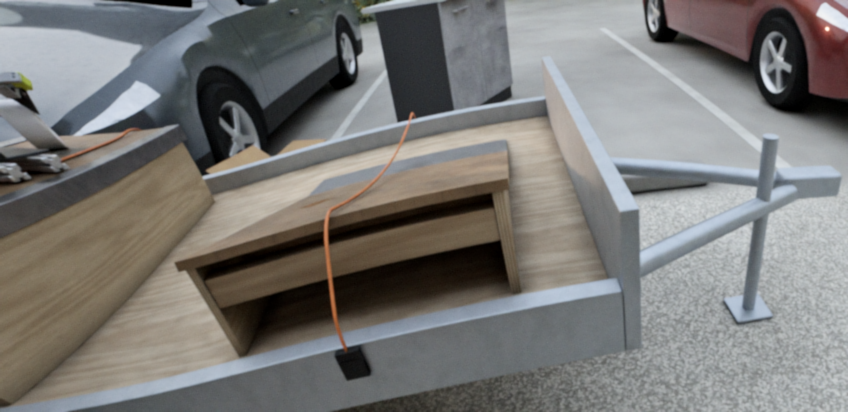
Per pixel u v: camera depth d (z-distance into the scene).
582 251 1.014
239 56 2.284
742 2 3.042
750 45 3.173
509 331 0.812
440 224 0.784
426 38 2.416
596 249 1.019
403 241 0.782
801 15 2.516
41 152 0.885
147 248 1.033
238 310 0.796
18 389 0.724
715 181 1.507
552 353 0.869
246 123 2.389
